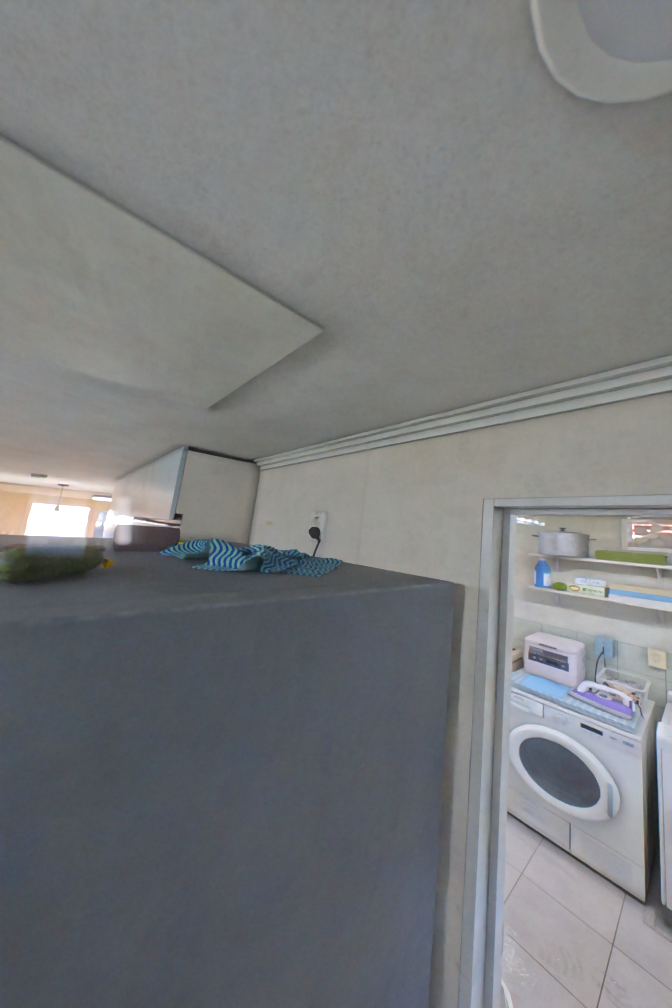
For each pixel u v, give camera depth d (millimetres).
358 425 823
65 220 298
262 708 328
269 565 552
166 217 293
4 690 209
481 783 547
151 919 258
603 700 1596
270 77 196
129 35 183
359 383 590
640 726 1523
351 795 402
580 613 2150
